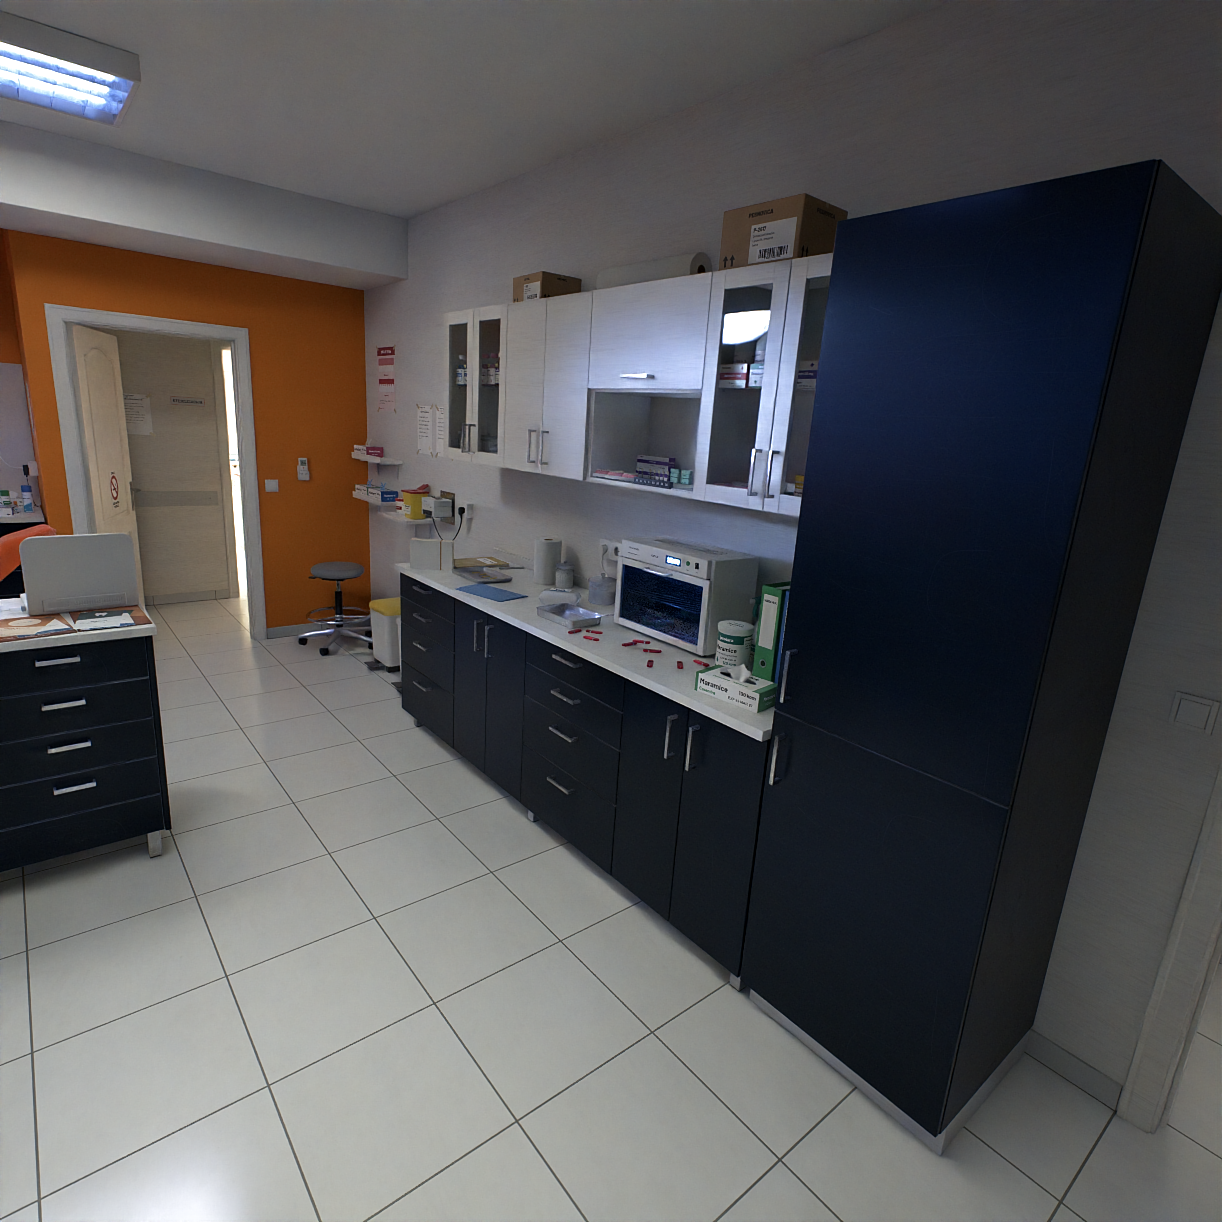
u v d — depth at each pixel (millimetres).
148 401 5507
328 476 5199
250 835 2840
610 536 3250
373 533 5426
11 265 4063
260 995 2082
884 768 1670
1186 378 1537
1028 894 1694
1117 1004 1867
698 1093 1864
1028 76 1789
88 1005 2013
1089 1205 1655
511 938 2371
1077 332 1278
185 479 5781
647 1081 1888
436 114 2840
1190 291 1423
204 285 4463
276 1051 1907
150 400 5514
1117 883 1835
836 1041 1868
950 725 1537
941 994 1624
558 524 3553
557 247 3313
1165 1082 1804
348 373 5122
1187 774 1697
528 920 2460
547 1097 1826
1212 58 1528
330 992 2108
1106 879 1853
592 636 2652
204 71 2606
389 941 2323
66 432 4197
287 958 2226
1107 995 1883
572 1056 1947
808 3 1956
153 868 2607
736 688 2063
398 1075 1860
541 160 3266
